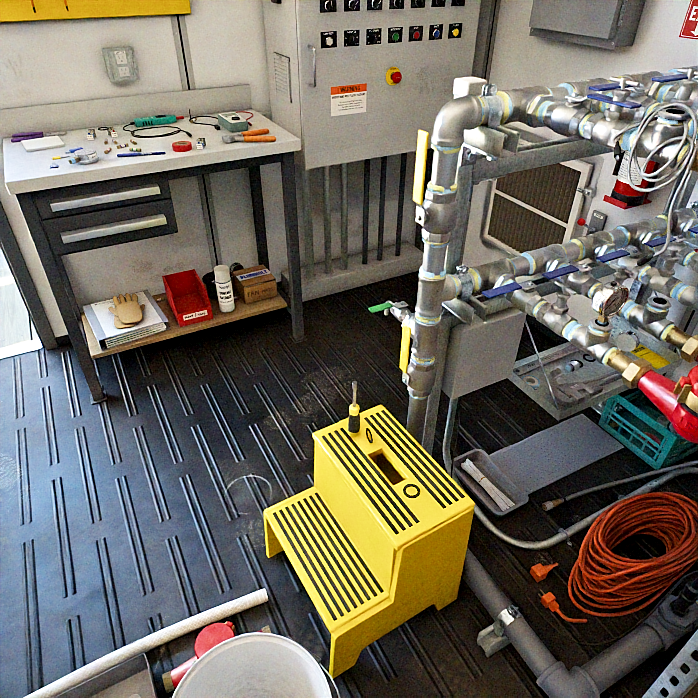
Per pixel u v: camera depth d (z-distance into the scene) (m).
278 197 2.478
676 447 1.763
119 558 1.545
